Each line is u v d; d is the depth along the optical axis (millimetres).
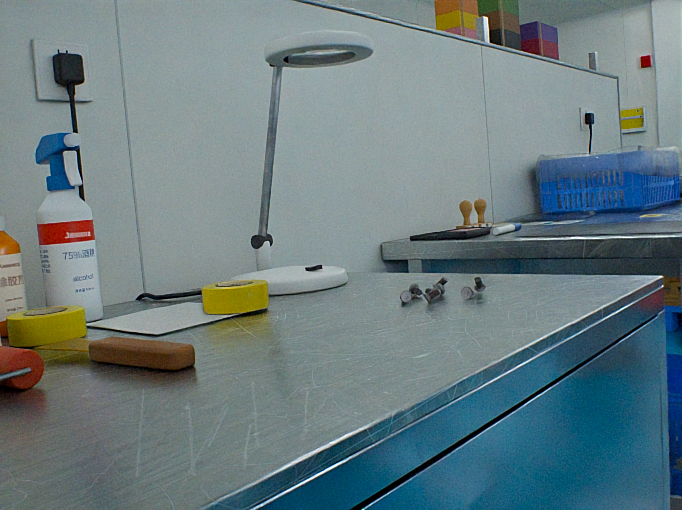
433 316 679
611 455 671
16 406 468
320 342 601
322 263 1370
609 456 667
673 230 1177
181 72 1111
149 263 1063
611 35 7464
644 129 7278
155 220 1072
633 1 7054
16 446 383
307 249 1337
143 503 294
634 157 1883
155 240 1072
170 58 1095
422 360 506
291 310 791
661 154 2038
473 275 967
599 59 7584
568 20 7718
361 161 1468
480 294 792
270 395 447
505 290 806
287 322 715
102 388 500
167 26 1090
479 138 1863
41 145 823
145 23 1059
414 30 1628
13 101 901
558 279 858
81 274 814
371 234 1493
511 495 504
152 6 1069
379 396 425
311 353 561
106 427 406
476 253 1355
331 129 1395
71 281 808
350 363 516
